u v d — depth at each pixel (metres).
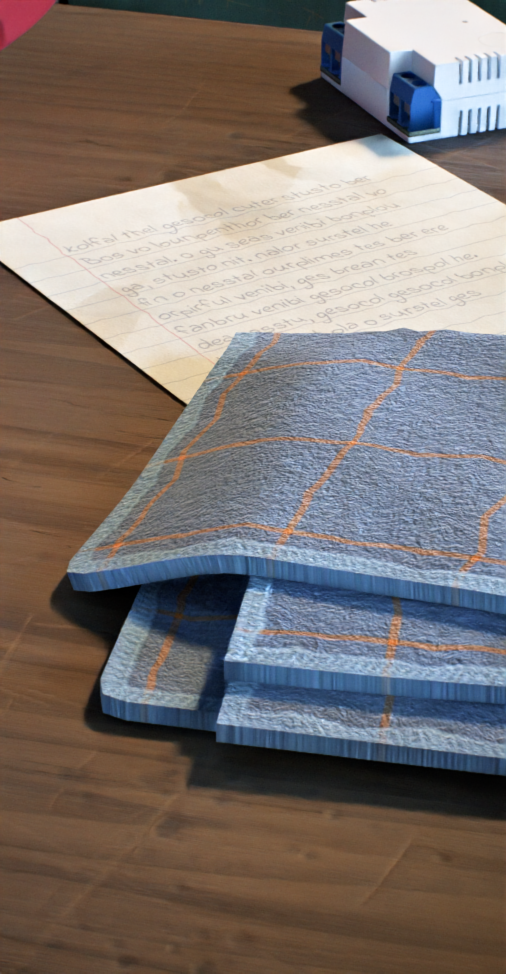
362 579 0.412
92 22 0.665
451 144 0.602
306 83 0.632
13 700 0.407
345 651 0.401
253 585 0.416
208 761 0.394
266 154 0.594
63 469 0.469
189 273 0.538
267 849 0.376
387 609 0.409
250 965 0.354
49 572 0.439
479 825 0.382
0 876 0.369
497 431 0.449
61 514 0.455
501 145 0.602
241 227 0.558
